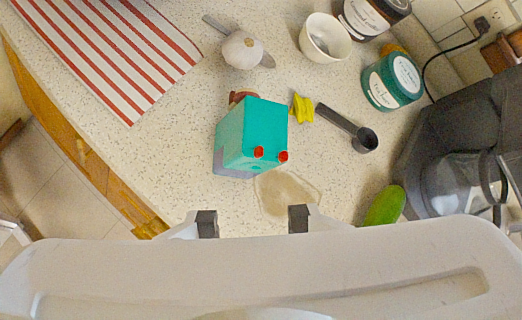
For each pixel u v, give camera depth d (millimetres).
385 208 489
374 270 99
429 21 629
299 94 517
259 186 448
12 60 611
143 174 378
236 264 106
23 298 78
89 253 109
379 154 575
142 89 395
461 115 543
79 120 351
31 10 329
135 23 408
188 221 157
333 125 537
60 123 667
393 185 519
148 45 411
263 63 494
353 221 513
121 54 390
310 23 522
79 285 91
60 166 1082
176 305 89
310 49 496
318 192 492
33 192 1005
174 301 89
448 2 568
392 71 531
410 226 123
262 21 518
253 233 429
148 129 393
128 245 116
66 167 1094
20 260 95
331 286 93
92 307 84
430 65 693
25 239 848
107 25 387
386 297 89
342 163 527
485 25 525
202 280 98
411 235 116
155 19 424
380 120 597
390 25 560
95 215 1115
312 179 493
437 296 86
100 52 376
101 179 790
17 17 320
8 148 977
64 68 350
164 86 410
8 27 311
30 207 987
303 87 525
